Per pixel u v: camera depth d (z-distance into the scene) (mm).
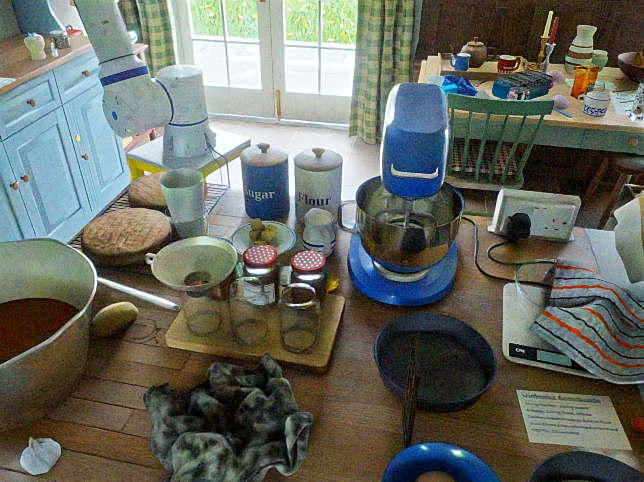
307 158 1257
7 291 939
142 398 884
